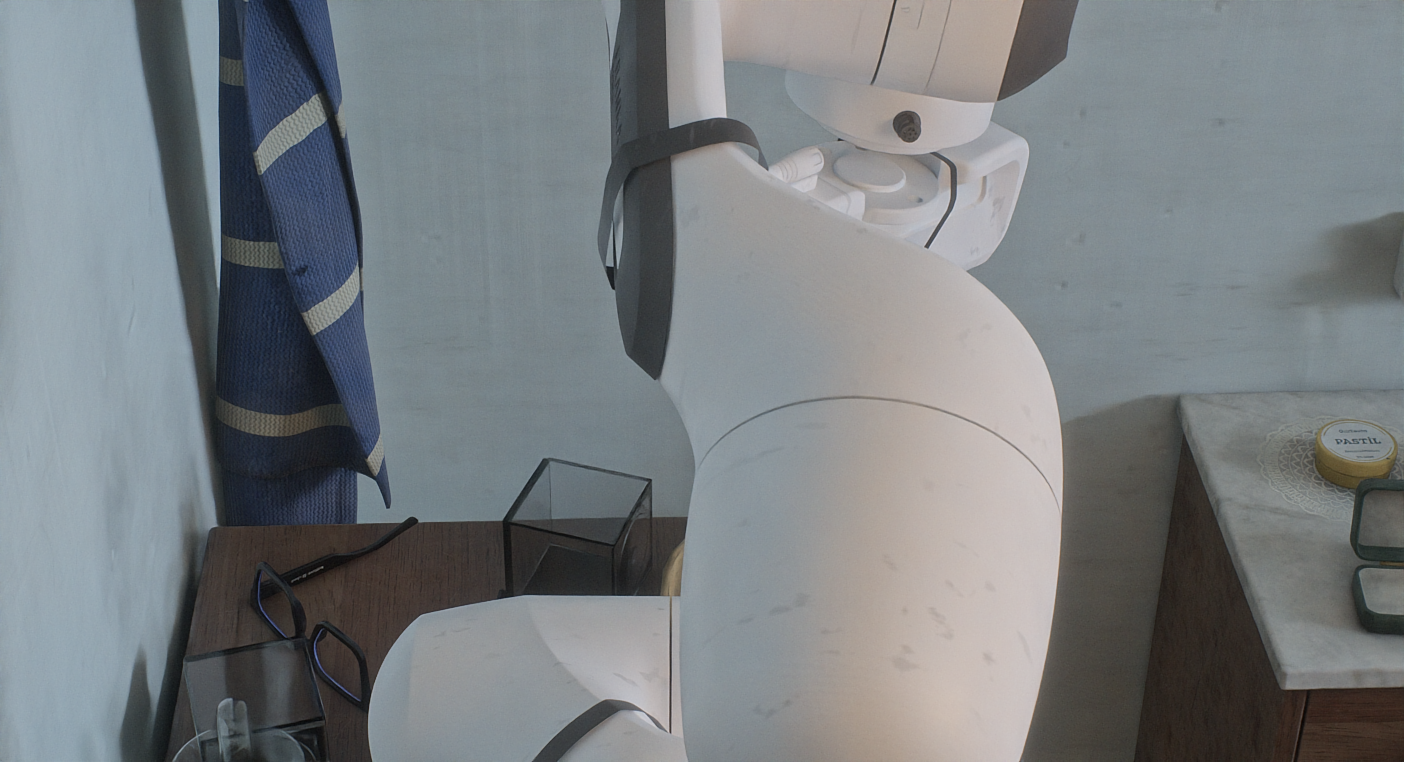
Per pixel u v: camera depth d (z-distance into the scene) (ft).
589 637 3.226
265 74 5.218
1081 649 8.143
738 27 2.812
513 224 7.164
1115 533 7.861
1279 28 6.840
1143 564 7.936
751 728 2.081
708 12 2.661
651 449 7.643
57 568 4.189
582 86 6.905
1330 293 7.351
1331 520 6.947
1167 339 7.435
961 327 2.292
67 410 4.300
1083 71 6.905
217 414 5.867
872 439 2.181
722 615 2.147
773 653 2.085
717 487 2.249
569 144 7.012
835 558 2.111
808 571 2.112
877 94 3.152
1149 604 8.034
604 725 2.999
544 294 7.306
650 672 3.198
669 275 2.416
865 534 2.120
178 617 5.411
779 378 2.271
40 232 4.119
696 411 2.390
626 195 2.508
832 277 2.331
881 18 2.774
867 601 2.085
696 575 2.218
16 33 3.973
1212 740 7.307
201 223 5.860
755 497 2.191
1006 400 2.257
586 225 7.169
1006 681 2.114
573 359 7.443
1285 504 7.018
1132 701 8.280
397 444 7.617
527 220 7.157
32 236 4.058
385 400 7.520
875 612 2.079
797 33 2.808
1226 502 7.030
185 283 5.606
